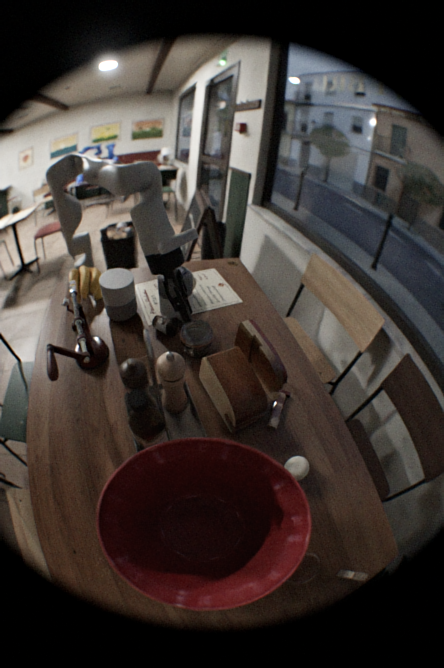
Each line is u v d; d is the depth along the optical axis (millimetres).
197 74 1801
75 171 465
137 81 2244
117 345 619
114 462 406
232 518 344
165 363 404
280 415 509
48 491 317
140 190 405
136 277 841
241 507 354
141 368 396
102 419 469
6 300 1831
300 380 587
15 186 3510
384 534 268
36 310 1757
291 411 525
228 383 472
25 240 2940
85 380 531
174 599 141
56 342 601
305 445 464
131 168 352
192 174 2953
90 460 397
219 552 289
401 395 625
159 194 418
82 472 373
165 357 410
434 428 465
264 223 1517
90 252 869
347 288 879
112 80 1859
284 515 282
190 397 512
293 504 273
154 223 424
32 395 471
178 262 476
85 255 887
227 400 453
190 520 336
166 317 640
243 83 1075
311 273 1040
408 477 592
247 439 473
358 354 837
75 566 203
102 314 696
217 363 495
